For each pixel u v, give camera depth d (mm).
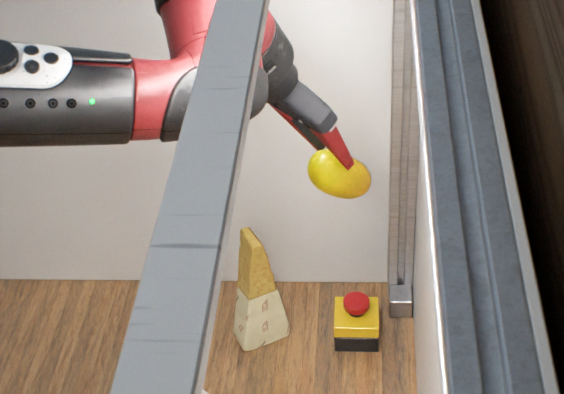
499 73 842
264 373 1408
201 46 824
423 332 1216
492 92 572
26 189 1473
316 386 1383
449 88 595
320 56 1282
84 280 1592
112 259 1556
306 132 1168
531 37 686
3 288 1588
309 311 1504
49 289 1580
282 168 1410
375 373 1396
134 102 783
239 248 1370
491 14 907
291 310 1508
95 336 1488
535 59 668
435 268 490
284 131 1366
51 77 758
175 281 433
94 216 1498
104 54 787
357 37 1259
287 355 1434
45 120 765
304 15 1244
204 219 467
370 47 1267
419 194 1308
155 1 897
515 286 441
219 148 515
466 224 491
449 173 511
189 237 457
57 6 1262
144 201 1471
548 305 599
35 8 1266
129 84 778
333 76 1301
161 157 1413
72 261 1566
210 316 421
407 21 1204
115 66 786
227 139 521
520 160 719
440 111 559
